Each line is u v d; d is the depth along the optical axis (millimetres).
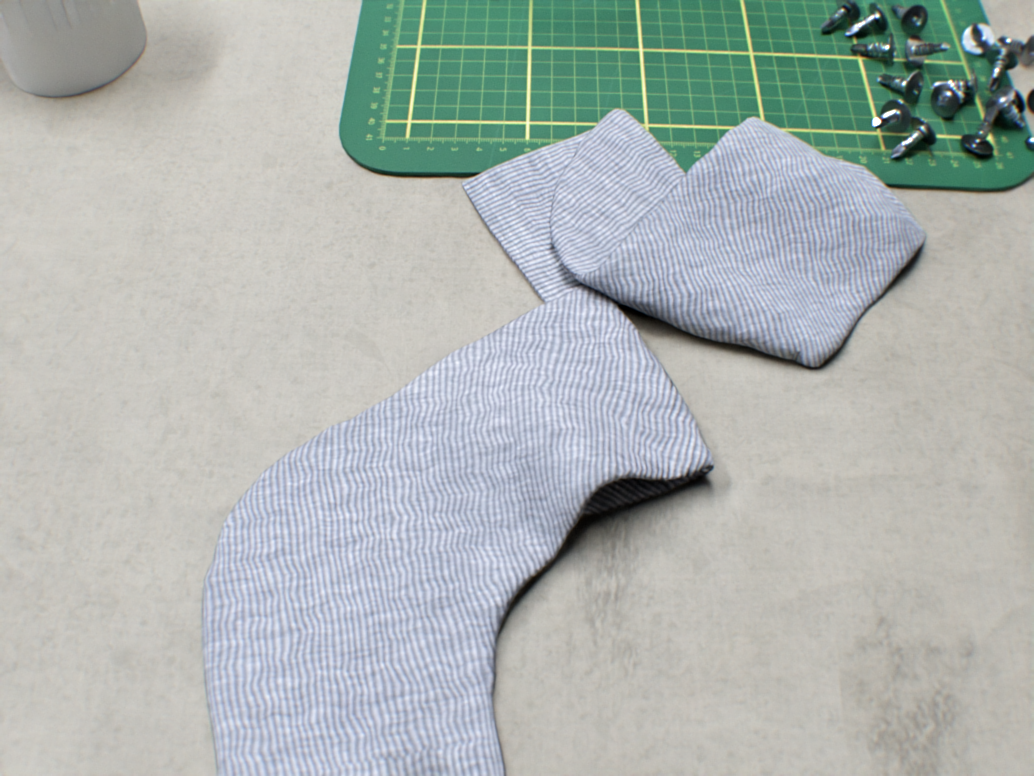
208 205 450
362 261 432
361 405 394
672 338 408
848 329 404
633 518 367
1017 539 359
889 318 412
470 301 420
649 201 433
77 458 383
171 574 357
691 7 515
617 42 500
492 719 327
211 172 461
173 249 437
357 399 396
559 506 351
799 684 333
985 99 478
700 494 371
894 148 456
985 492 369
